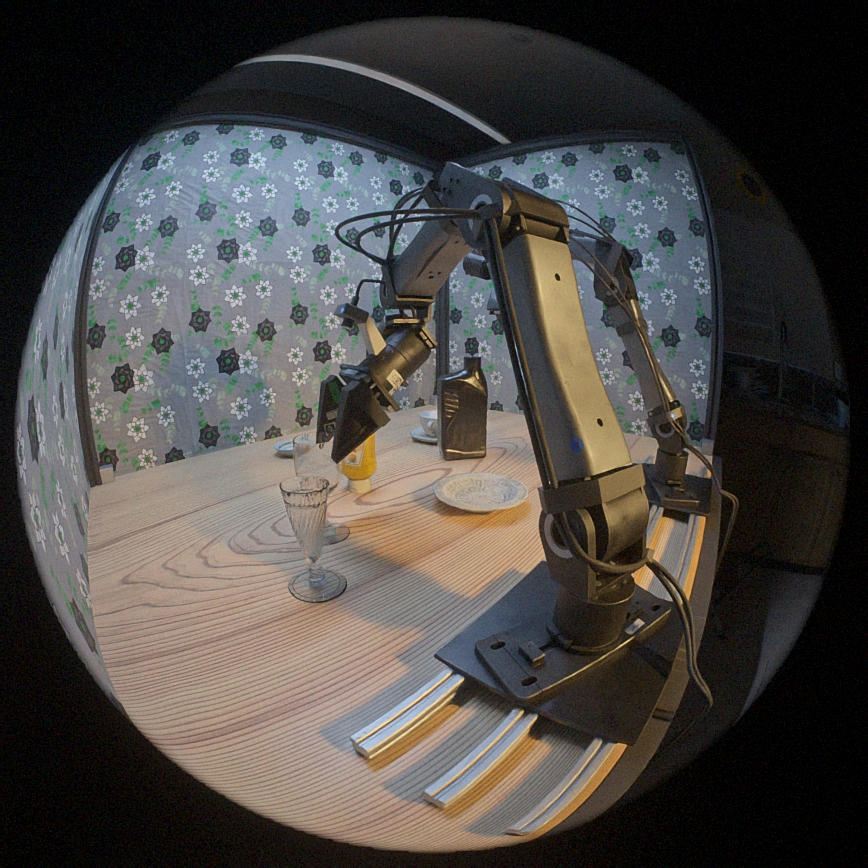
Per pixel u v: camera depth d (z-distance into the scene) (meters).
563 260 0.281
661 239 0.860
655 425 0.576
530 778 0.169
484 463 0.832
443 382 0.806
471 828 0.122
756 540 1.380
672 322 0.910
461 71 1.368
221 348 0.872
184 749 0.141
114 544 0.419
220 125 0.637
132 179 0.502
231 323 0.879
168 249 0.688
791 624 0.823
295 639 0.318
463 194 0.299
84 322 0.530
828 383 1.185
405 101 1.681
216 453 0.893
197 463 0.812
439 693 0.244
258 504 0.614
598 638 0.250
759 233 1.357
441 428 0.834
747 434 1.387
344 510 0.606
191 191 0.675
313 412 1.129
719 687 0.781
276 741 0.194
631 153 0.815
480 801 0.152
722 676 0.831
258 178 0.809
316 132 0.870
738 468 1.450
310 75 1.187
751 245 1.453
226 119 0.621
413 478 0.748
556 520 0.248
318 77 1.233
